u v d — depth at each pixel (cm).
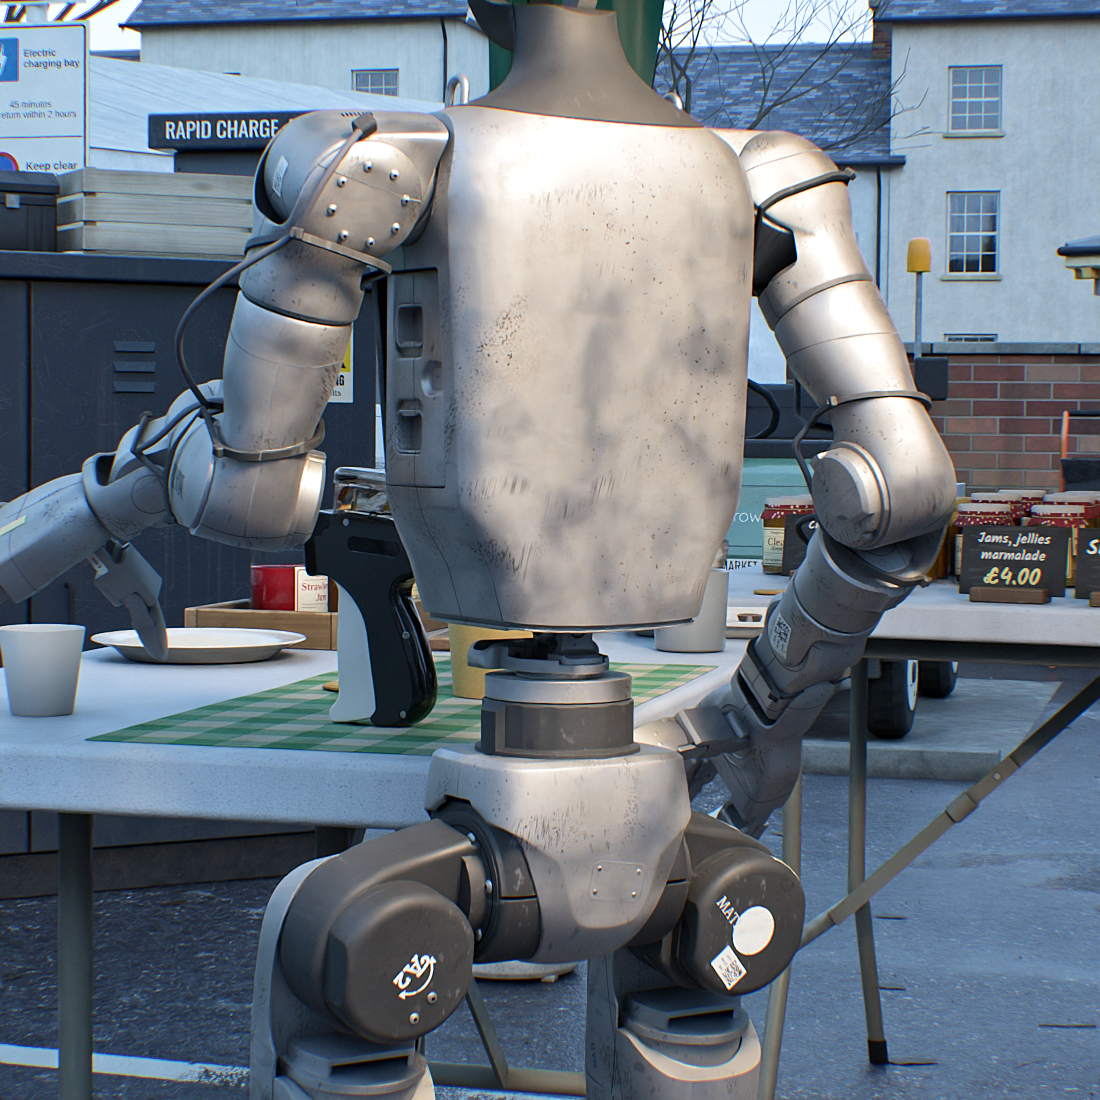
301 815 165.6
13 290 504.3
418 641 178.9
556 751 146.6
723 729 168.1
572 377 142.5
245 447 143.1
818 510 153.3
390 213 139.7
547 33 146.0
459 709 191.8
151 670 220.5
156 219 530.8
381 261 140.2
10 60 921.4
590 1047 162.0
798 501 364.4
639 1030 157.9
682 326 146.0
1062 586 312.3
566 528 143.3
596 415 143.6
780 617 161.1
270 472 143.6
